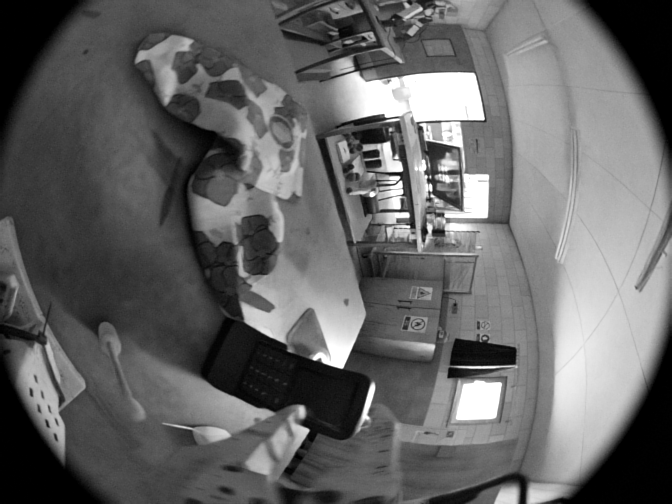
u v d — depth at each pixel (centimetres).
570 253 114.0
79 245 7.5
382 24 81.0
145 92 10.5
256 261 24.1
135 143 11.4
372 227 337.5
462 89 450.7
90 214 8.4
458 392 166.7
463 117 507.3
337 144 182.9
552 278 153.6
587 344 51.8
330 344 41.5
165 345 14.3
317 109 196.5
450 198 188.4
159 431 9.9
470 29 168.7
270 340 21.0
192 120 14.6
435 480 47.2
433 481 47.1
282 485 54.4
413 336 201.9
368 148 324.1
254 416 22.6
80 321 6.6
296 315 32.1
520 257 278.7
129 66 7.2
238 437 5.4
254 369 18.6
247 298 23.9
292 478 67.4
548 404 70.6
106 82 5.7
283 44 25.4
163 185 14.8
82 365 5.1
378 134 229.6
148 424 9.1
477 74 228.5
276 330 28.2
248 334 20.4
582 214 88.0
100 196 9.2
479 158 322.2
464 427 126.8
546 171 158.5
